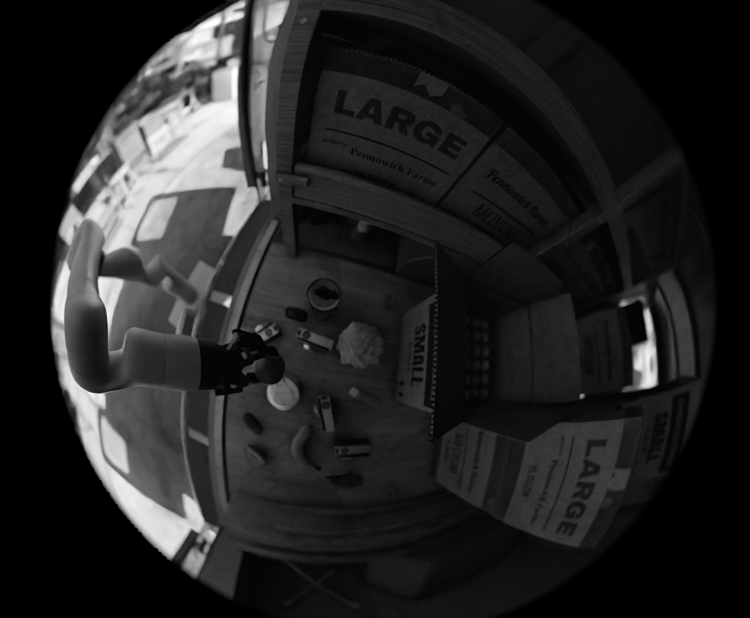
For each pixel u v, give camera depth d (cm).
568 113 9.4
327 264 67.2
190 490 33.5
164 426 45.3
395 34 11.0
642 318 63.0
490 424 27.3
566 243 35.1
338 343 57.0
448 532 30.2
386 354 64.7
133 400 35.2
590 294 58.6
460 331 33.4
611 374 31.4
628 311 82.9
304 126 35.0
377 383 60.3
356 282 69.1
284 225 47.1
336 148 29.2
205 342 17.8
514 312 55.4
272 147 36.5
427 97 18.3
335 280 66.4
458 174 31.8
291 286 60.0
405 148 28.5
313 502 37.3
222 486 26.7
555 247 38.0
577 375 30.7
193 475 25.6
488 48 6.4
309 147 28.6
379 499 44.7
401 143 27.6
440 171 32.1
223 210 104.9
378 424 55.6
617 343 32.3
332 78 15.5
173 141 85.1
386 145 28.4
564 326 38.2
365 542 23.3
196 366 14.7
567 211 29.5
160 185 77.7
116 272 12.0
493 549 21.4
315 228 71.3
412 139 26.5
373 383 59.8
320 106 20.5
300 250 65.0
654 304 62.2
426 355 49.3
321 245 69.9
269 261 59.4
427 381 45.6
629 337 27.3
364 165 33.0
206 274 65.8
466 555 19.8
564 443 19.9
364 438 52.2
